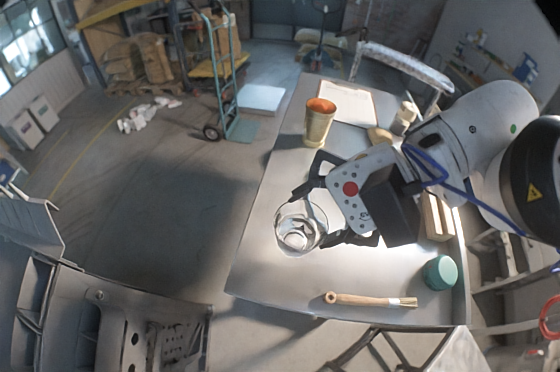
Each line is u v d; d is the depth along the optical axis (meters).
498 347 0.641
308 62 2.905
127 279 1.105
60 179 1.543
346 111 0.604
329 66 2.867
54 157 1.740
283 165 0.468
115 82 2.484
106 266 1.133
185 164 1.644
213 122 1.964
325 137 0.485
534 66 0.575
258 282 0.328
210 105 2.147
